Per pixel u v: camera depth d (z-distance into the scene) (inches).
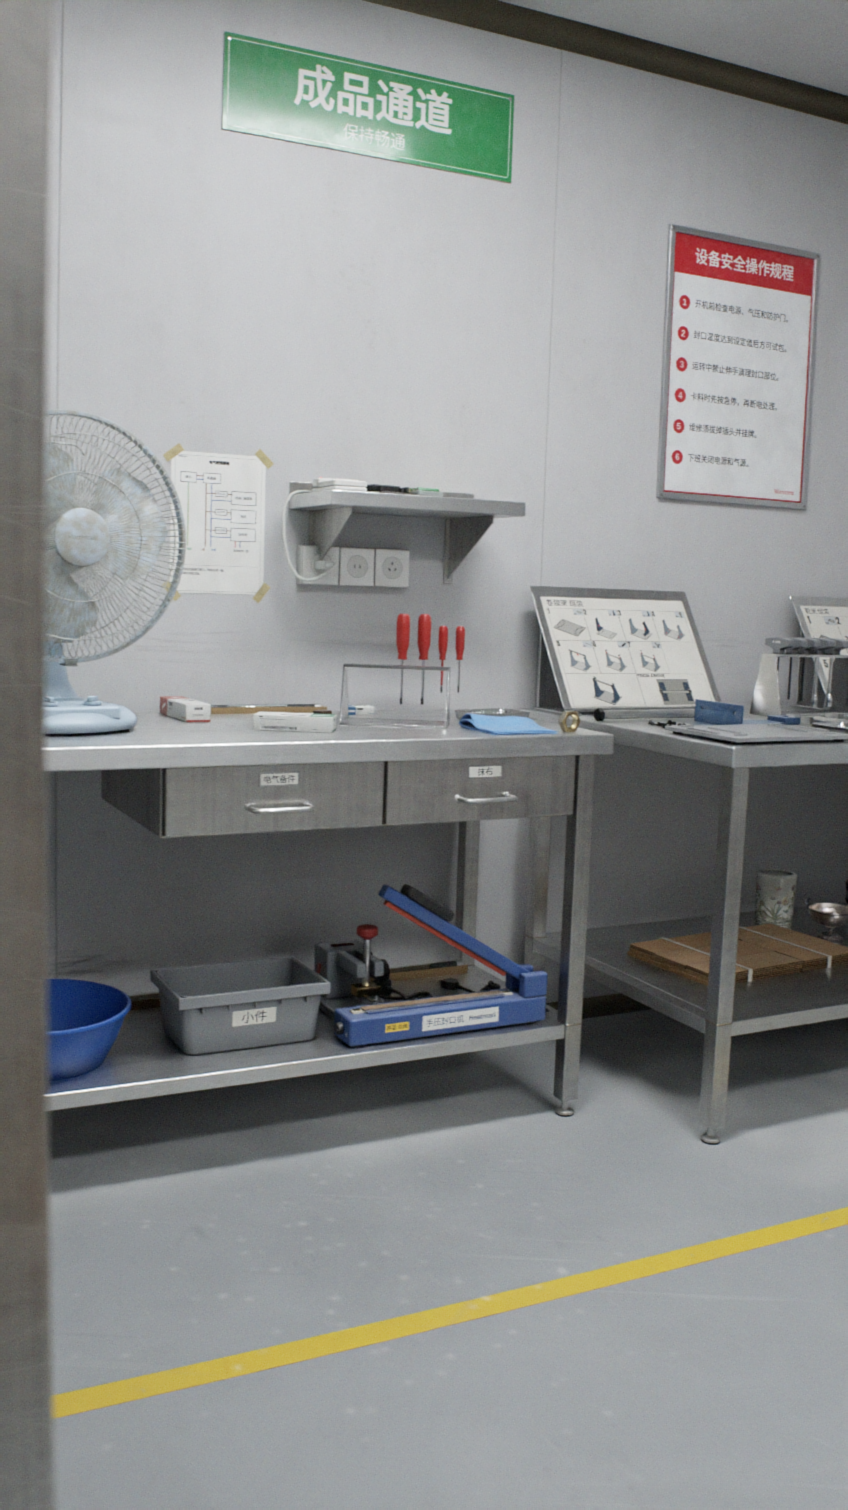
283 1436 65.06
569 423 125.13
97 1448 63.50
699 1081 115.99
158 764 87.30
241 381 110.50
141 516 94.08
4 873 14.81
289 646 115.33
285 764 92.63
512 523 123.70
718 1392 69.81
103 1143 99.05
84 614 89.64
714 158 128.83
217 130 106.94
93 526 88.84
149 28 103.49
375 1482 61.82
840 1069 119.86
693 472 131.93
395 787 96.65
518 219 120.11
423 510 109.78
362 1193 92.35
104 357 105.25
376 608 118.58
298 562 114.15
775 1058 122.38
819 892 146.86
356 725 103.33
